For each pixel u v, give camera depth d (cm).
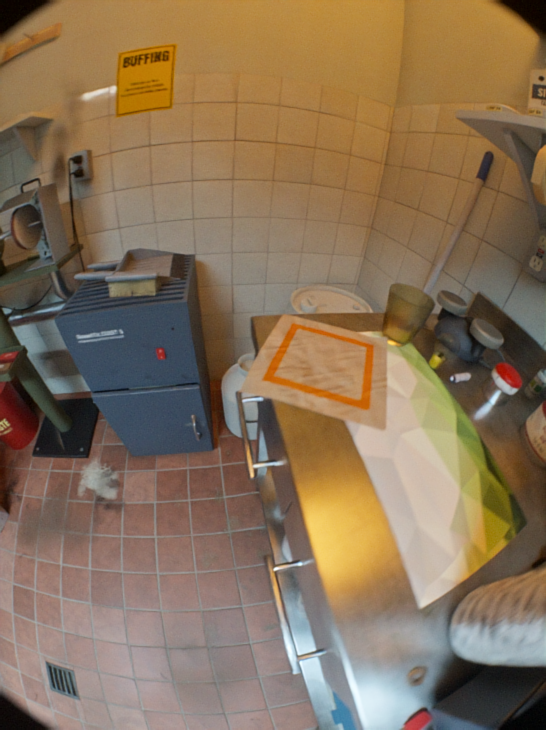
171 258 81.9
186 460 110.2
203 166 71.7
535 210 26.6
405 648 11.3
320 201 89.5
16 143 37.4
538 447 24.3
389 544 19.6
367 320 49.0
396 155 71.8
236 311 119.3
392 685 8.4
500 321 47.7
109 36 22.8
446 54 26.5
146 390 76.8
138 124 53.9
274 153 73.1
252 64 46.2
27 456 92.7
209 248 95.1
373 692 8.2
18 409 91.2
